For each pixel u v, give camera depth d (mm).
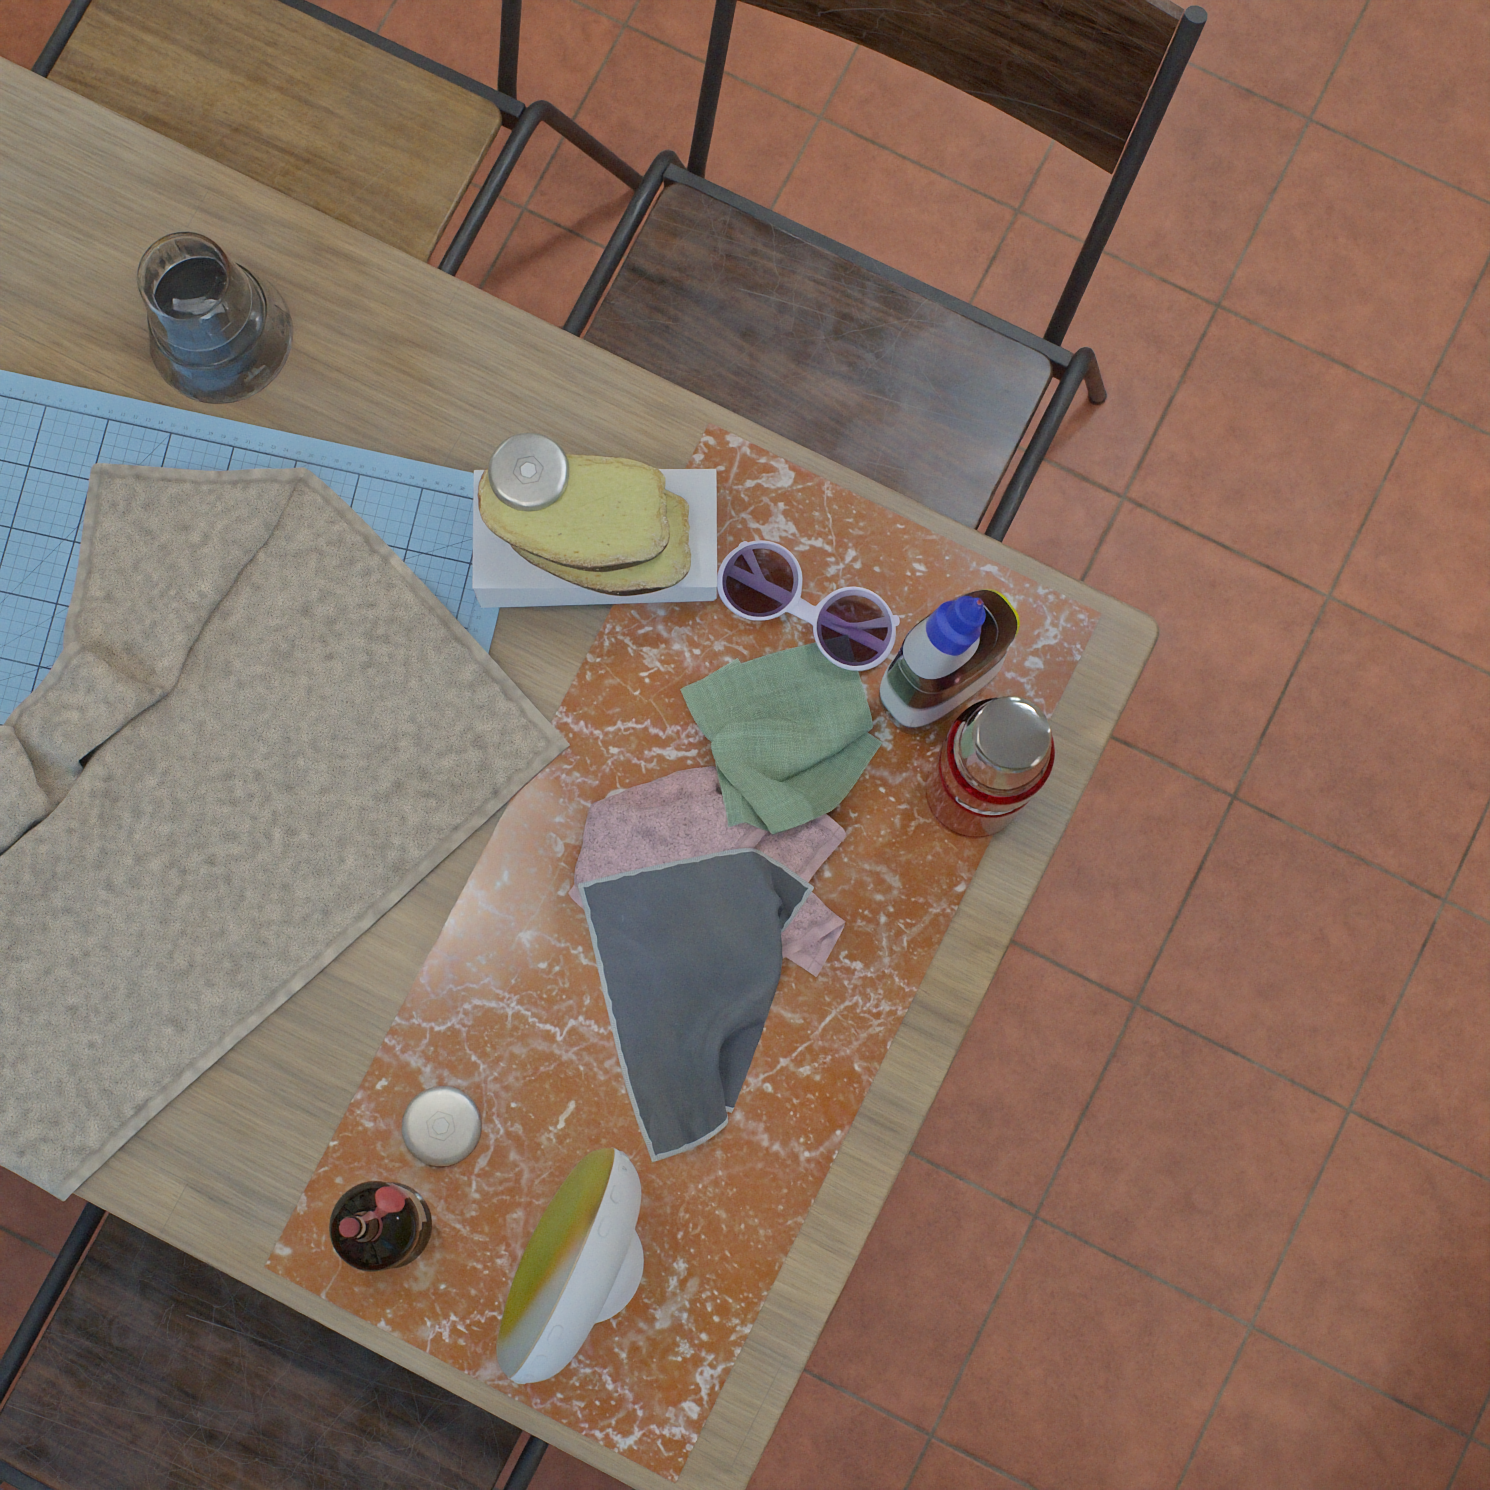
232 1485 1918
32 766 1709
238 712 1726
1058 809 1722
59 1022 1689
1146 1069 2433
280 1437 1925
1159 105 1806
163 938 1700
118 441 1765
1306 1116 2425
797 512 1758
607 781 1723
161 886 1706
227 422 1768
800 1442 2369
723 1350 1655
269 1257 1665
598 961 1700
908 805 1721
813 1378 2380
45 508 1756
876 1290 2395
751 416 2074
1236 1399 2377
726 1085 1683
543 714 1733
